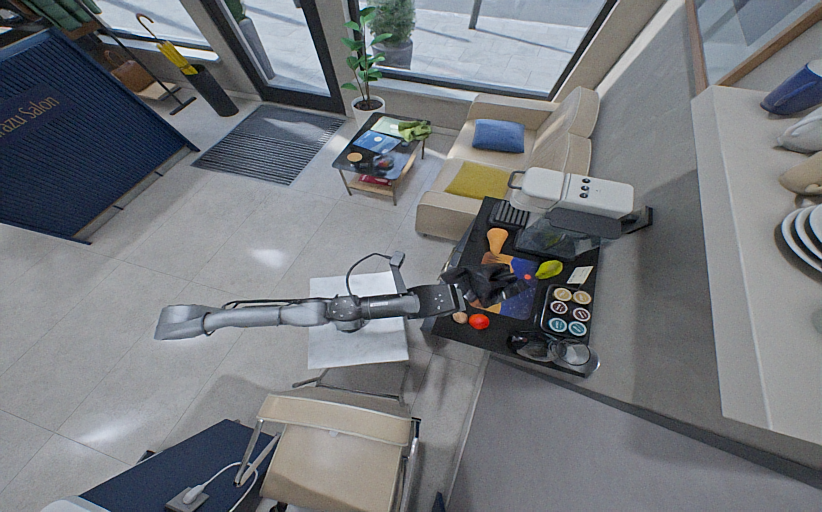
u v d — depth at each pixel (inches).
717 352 10.61
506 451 35.01
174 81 107.23
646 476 17.83
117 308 64.76
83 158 65.84
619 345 24.65
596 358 24.52
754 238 11.68
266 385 56.38
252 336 61.28
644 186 31.02
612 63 59.53
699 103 17.61
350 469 35.66
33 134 57.15
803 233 10.54
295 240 73.66
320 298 19.64
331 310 18.72
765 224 12.03
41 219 63.46
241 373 57.55
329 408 27.55
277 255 71.44
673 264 22.81
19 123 54.71
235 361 58.72
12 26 49.52
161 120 76.81
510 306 29.86
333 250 72.03
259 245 72.99
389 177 63.10
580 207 25.86
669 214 25.60
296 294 66.09
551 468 26.22
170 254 71.87
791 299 10.35
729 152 14.26
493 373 50.31
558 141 51.20
